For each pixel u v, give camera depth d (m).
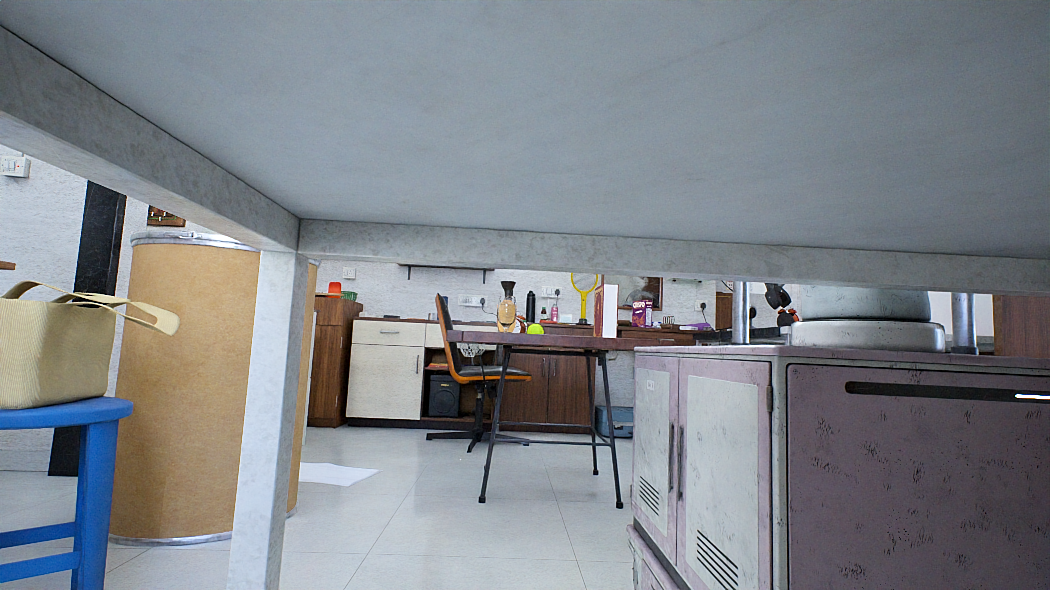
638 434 1.313
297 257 0.627
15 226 2.352
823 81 0.272
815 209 0.496
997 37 0.232
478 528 1.756
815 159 0.375
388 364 3.733
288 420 0.625
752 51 0.248
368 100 0.315
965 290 0.678
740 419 0.761
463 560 1.489
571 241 0.641
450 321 3.174
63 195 2.372
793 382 0.675
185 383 1.559
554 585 1.359
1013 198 0.443
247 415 0.604
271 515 0.595
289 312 0.617
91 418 1.041
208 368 1.579
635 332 3.823
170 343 1.565
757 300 5.426
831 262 0.654
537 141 0.364
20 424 0.963
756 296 5.430
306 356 1.867
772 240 0.631
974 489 0.670
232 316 1.617
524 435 3.688
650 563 1.137
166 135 0.380
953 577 0.659
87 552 1.036
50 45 0.274
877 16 0.220
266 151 0.410
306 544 1.558
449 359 3.238
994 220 0.509
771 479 0.677
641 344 1.972
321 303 3.681
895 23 0.224
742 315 1.342
